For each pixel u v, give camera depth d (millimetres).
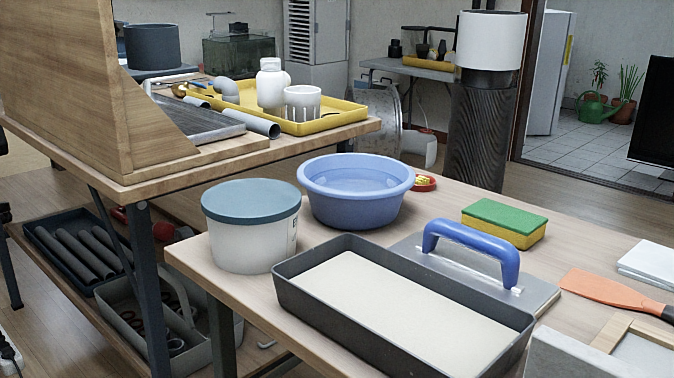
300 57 3830
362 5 3796
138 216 829
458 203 925
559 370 375
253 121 994
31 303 1838
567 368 370
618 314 588
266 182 764
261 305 636
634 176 3105
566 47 3579
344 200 782
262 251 687
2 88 1077
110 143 751
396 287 623
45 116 926
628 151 3210
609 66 4290
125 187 759
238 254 686
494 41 1837
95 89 738
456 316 573
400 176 882
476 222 811
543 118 3764
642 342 554
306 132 1000
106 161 780
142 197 774
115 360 1582
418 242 760
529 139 3752
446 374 462
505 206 837
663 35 3963
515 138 3254
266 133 969
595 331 600
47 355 1594
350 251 702
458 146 2030
